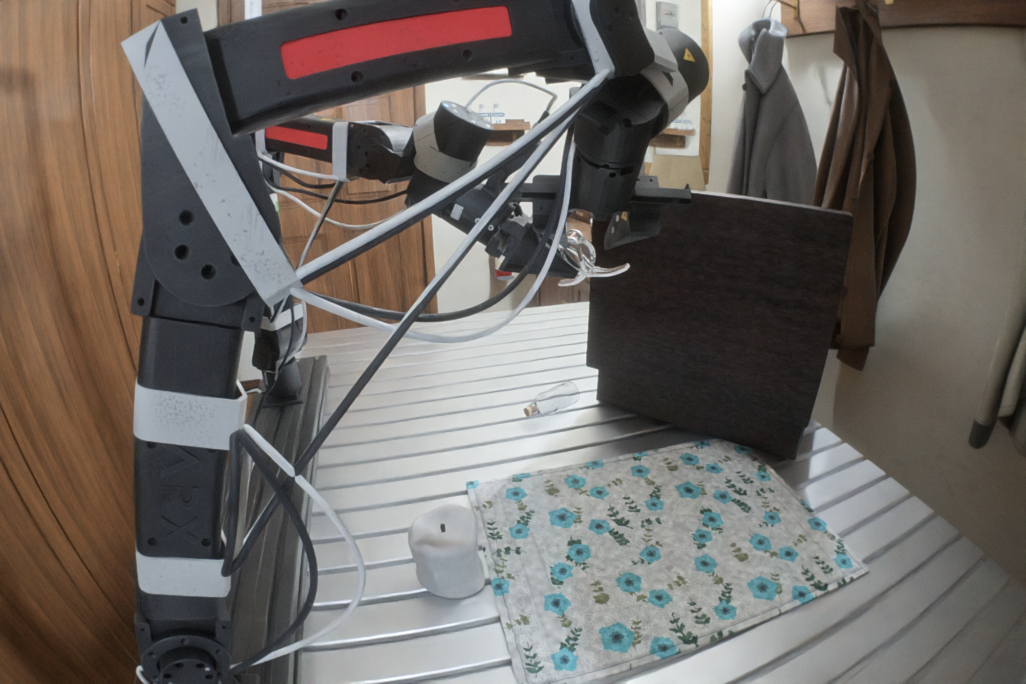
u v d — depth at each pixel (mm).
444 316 287
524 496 594
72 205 923
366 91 202
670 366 654
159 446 192
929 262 771
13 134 659
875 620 363
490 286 2529
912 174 737
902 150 740
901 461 873
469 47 219
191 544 213
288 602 394
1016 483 577
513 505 579
